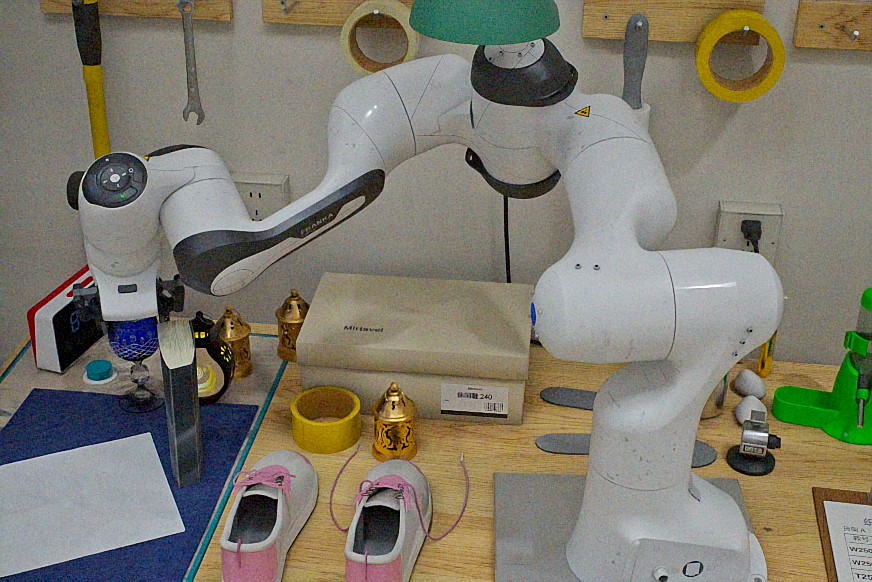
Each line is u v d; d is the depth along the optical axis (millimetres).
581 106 1361
